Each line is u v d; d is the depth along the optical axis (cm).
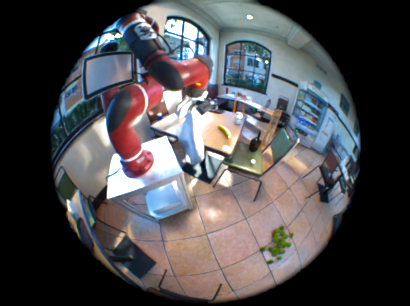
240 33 127.9
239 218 81.0
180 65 17.8
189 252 52.2
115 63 13.5
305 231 40.8
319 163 135.3
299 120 175.5
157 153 51.0
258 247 50.9
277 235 52.4
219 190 108.3
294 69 126.5
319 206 57.7
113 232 43.0
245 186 111.9
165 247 52.6
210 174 123.2
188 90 33.2
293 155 159.4
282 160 147.8
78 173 34.6
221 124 81.2
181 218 80.4
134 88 21.9
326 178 55.3
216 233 69.5
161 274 23.2
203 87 31.9
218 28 128.3
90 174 53.2
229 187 111.5
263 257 38.6
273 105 237.1
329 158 54.6
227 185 113.7
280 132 72.1
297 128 178.7
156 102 35.5
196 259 46.4
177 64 17.3
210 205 93.7
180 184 48.0
